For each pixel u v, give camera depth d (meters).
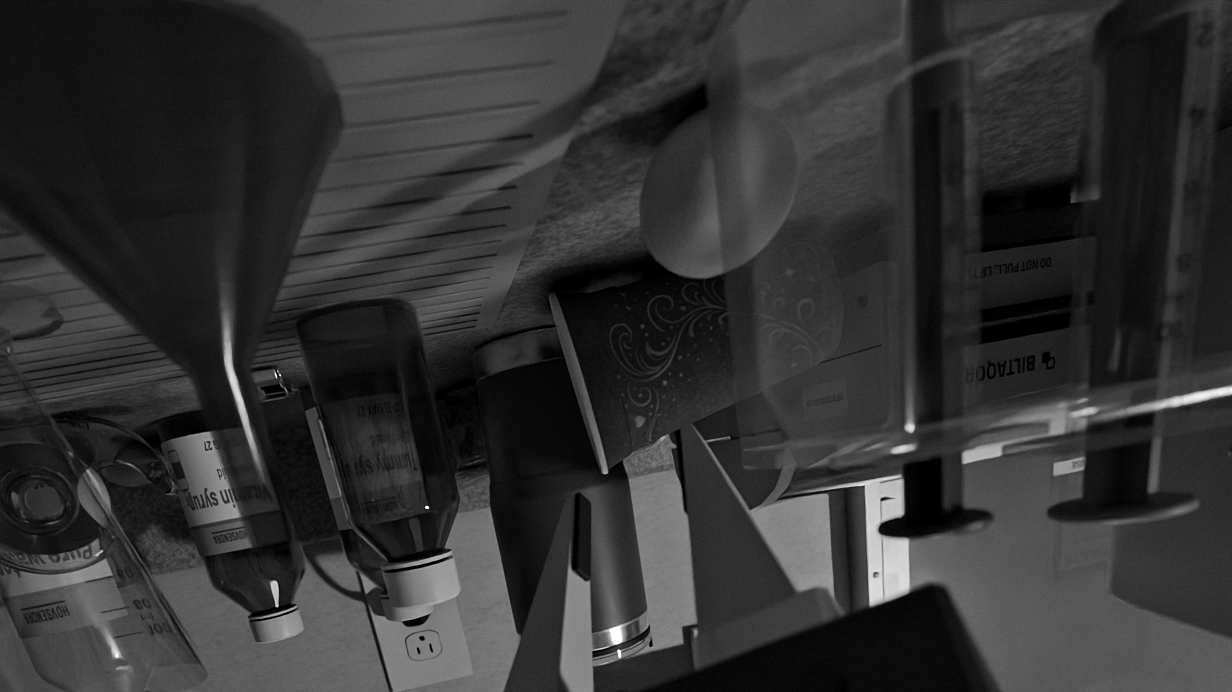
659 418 0.267
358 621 0.622
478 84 0.112
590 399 0.251
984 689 0.076
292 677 0.625
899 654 0.084
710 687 0.102
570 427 0.347
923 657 0.081
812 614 0.110
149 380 0.273
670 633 0.685
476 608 0.640
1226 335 0.228
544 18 0.097
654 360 0.251
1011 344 0.273
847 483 0.670
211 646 0.603
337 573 0.607
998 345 0.271
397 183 0.140
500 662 0.659
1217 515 0.230
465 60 0.104
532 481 0.353
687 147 0.133
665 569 0.665
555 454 0.348
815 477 0.668
